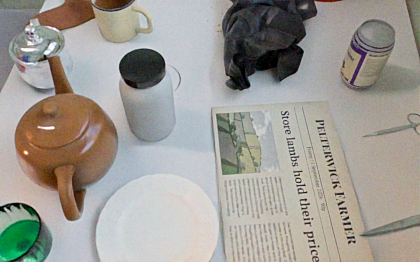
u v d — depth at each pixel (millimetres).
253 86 746
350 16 853
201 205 603
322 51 796
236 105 722
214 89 742
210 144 677
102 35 804
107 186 633
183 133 689
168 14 851
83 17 834
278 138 678
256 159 655
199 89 741
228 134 681
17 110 712
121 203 605
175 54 789
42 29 688
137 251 573
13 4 1653
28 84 744
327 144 672
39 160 536
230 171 643
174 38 813
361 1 879
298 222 598
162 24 835
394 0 882
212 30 826
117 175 644
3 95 730
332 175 640
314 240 583
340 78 759
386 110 719
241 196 619
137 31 796
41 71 682
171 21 840
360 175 648
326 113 707
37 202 618
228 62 757
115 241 575
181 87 744
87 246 581
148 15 752
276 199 617
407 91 743
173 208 609
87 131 554
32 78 695
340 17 851
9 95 730
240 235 586
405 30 831
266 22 775
